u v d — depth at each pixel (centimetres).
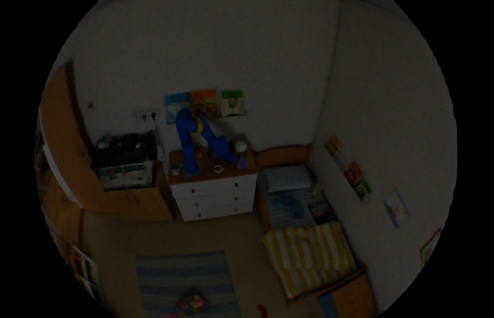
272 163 239.8
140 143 167.6
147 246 188.6
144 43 119.0
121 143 156.3
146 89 146.7
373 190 139.5
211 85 161.8
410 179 96.6
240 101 175.3
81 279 86.7
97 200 191.2
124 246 181.0
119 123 158.6
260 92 177.6
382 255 117.0
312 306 143.0
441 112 56.9
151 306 128.8
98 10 69.4
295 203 197.2
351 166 164.3
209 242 204.0
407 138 98.1
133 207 184.1
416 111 84.5
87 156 145.2
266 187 224.0
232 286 165.6
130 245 184.3
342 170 176.0
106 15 82.1
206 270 177.5
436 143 67.7
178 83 152.4
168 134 183.2
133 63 127.1
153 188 171.1
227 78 161.0
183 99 161.3
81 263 110.4
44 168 232.3
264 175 237.1
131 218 197.1
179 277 166.7
